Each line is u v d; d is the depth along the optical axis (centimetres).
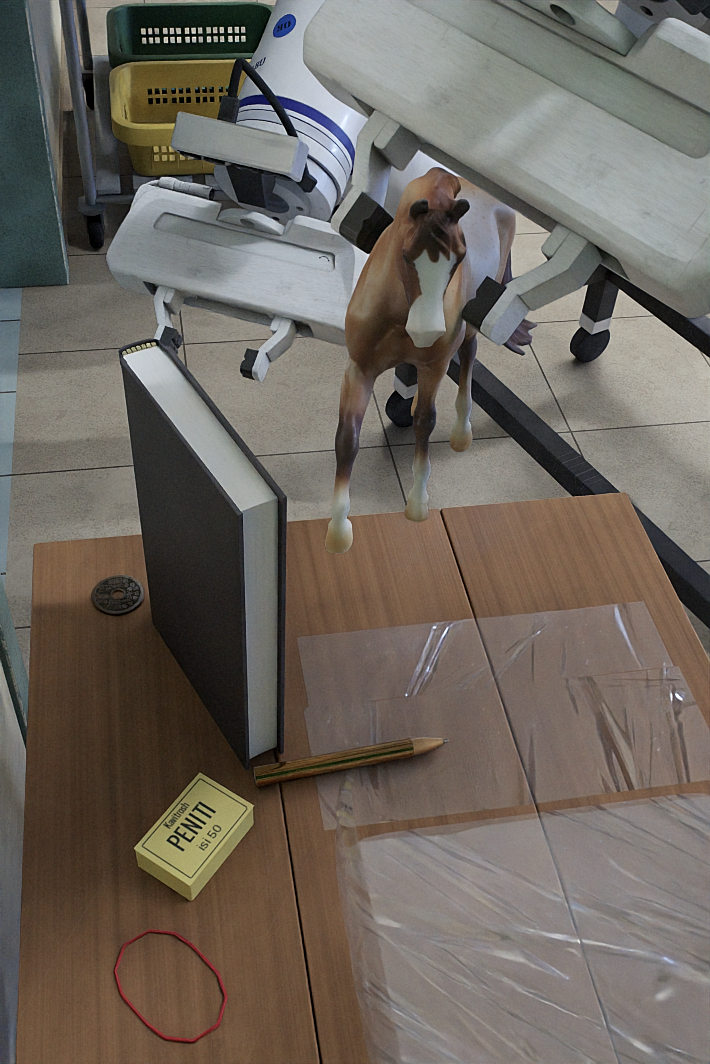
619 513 86.6
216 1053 56.9
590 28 38.6
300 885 63.6
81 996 58.6
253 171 75.9
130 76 213.0
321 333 81.0
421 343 36.8
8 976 86.7
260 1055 57.0
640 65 38.4
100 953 60.3
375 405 181.5
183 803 64.6
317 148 80.8
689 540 163.2
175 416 58.2
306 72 81.0
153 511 65.8
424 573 81.1
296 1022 58.2
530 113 40.0
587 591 80.7
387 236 40.5
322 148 81.0
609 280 178.9
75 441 171.6
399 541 83.2
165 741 69.9
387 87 42.5
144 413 60.2
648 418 182.7
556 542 84.0
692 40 36.8
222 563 57.6
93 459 169.0
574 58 39.8
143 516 68.3
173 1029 57.7
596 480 140.4
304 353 190.4
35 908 61.9
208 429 57.6
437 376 43.7
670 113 38.1
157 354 61.8
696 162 37.3
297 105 80.5
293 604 78.4
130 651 74.7
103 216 218.4
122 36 234.0
